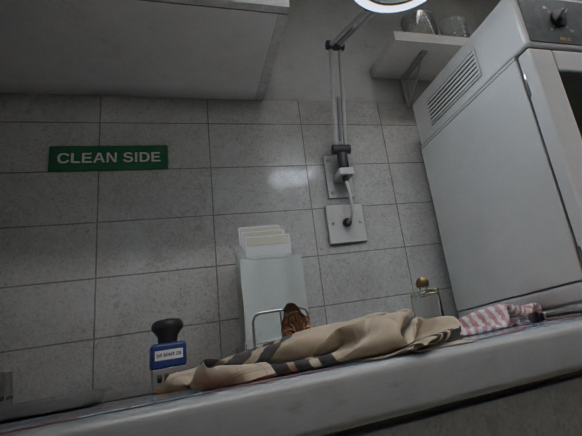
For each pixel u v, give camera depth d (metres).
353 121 1.151
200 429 0.293
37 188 0.860
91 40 0.810
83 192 0.884
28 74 0.864
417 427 0.362
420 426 0.363
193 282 0.891
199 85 0.989
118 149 0.932
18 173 0.858
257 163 1.024
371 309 0.990
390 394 0.340
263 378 0.406
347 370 0.340
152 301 0.855
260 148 1.040
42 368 0.765
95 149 0.917
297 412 0.315
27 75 0.866
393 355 0.389
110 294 0.837
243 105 1.065
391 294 1.018
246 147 1.029
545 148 0.744
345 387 0.331
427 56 1.178
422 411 0.388
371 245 1.044
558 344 0.404
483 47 0.877
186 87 0.988
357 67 1.226
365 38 1.272
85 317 0.811
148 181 0.932
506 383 0.375
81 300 0.818
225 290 0.905
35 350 0.770
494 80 0.849
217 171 0.987
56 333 0.788
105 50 0.839
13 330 0.770
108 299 0.833
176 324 0.757
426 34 1.131
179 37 0.841
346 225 1.023
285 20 0.847
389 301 1.010
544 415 0.402
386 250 1.052
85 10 0.745
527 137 0.774
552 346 0.401
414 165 1.164
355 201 1.071
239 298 0.827
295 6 1.231
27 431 0.270
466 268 0.944
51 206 0.857
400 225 1.088
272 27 0.859
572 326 0.419
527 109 0.773
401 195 1.119
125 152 0.934
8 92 0.903
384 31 1.305
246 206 0.980
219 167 0.992
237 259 0.811
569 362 0.401
